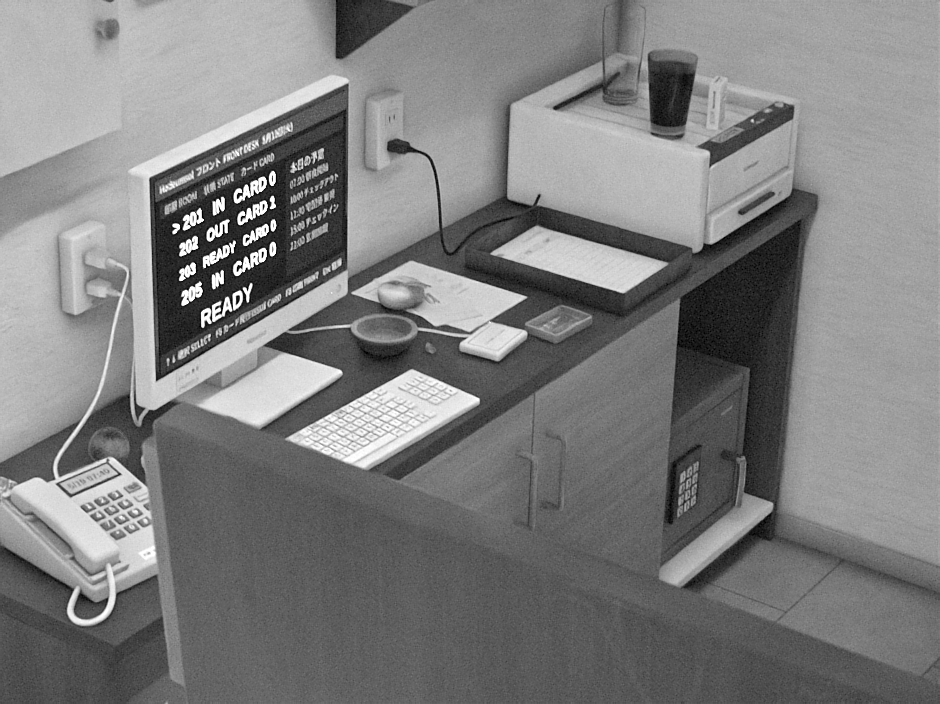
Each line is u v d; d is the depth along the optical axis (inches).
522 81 166.08
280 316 139.21
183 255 128.88
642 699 42.06
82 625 115.34
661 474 160.42
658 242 157.34
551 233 161.12
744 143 159.92
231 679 49.20
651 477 159.22
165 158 126.53
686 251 156.30
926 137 163.58
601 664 42.28
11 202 125.73
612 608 41.46
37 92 120.16
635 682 41.97
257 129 132.05
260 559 46.79
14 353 129.29
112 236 133.49
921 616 172.87
